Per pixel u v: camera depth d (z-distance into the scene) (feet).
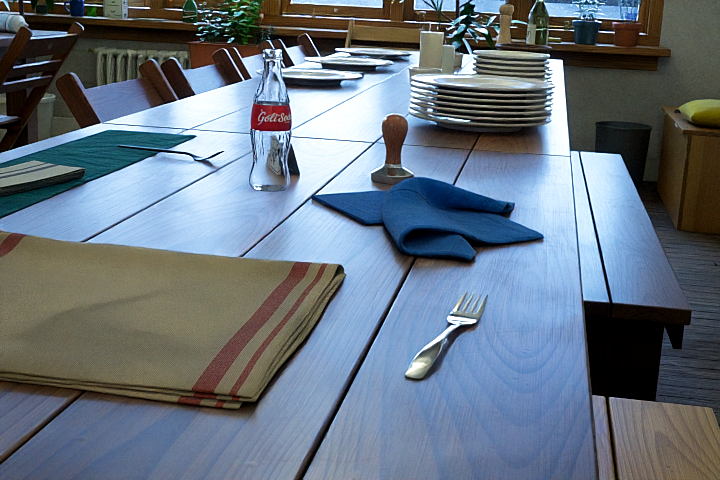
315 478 1.900
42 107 19.065
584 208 9.464
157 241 3.507
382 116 6.984
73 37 13.182
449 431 2.125
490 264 3.410
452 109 6.301
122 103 7.653
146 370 2.305
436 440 2.081
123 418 2.115
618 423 4.792
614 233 8.542
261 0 18.943
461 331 2.740
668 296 6.837
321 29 19.657
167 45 20.661
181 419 2.123
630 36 18.474
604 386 7.449
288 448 2.015
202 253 3.383
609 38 19.171
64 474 1.871
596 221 8.955
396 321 2.796
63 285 2.903
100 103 7.341
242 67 10.062
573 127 19.639
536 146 5.989
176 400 2.200
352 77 8.810
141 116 6.465
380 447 2.038
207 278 3.031
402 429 2.124
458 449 2.045
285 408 2.200
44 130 19.260
